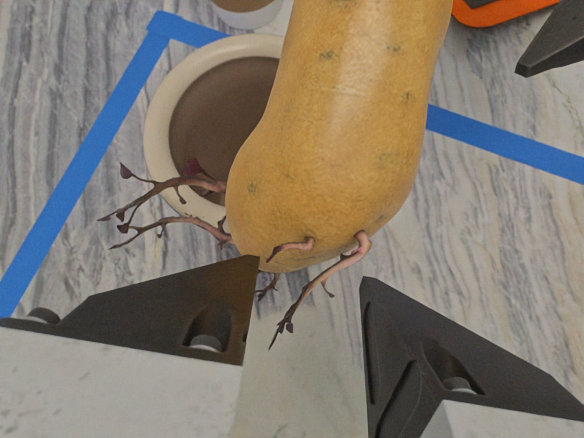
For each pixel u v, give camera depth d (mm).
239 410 284
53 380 59
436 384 76
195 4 375
